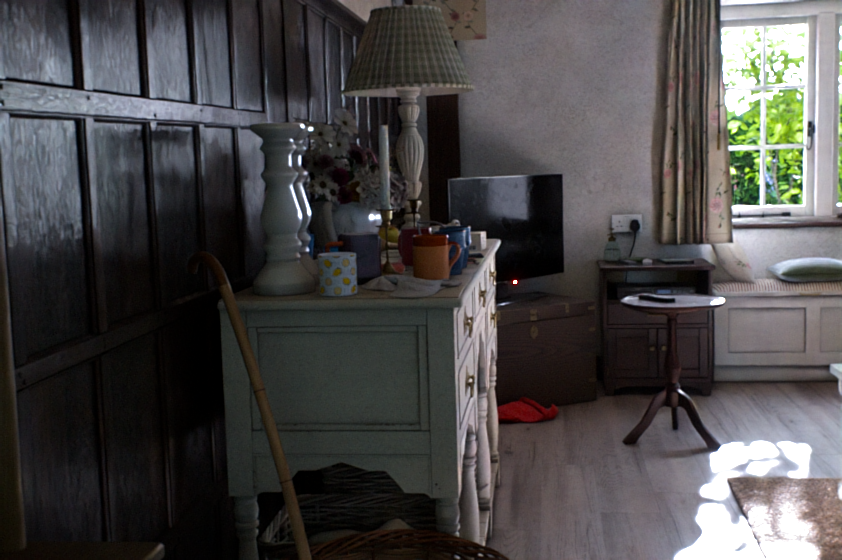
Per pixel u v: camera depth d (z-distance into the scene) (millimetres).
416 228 2741
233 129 2485
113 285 1802
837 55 5388
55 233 1596
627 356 4961
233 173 2488
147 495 1937
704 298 4192
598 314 5335
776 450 4001
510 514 3360
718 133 5035
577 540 3115
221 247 2387
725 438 4190
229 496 2417
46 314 1562
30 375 1490
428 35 3280
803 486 3523
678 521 3253
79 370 1670
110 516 1752
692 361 4927
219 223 2376
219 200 2380
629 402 4852
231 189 2469
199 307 2200
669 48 5037
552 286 5347
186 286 2165
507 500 3499
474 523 2644
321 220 2631
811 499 3391
